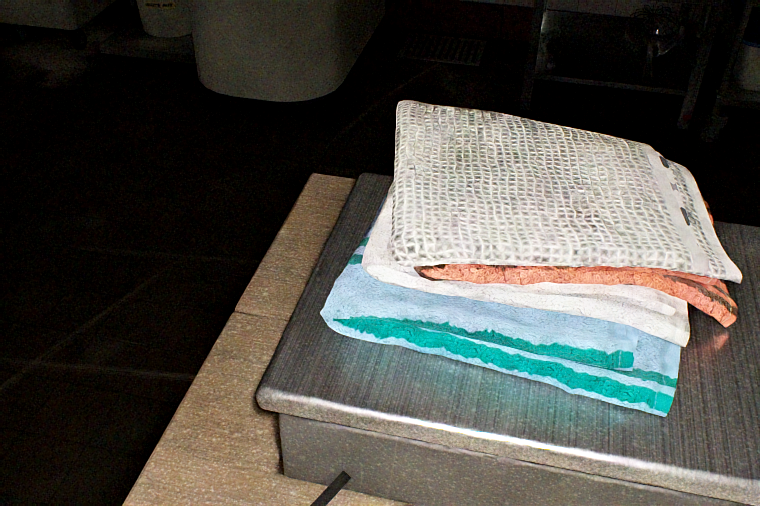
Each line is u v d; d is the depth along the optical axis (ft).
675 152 8.827
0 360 6.147
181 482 1.568
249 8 8.268
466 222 1.453
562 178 1.579
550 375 1.369
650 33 10.059
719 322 1.496
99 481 5.290
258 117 9.299
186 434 1.662
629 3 10.544
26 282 6.885
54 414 5.734
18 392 5.893
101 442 5.544
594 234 1.428
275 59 8.572
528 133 1.717
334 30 8.689
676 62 9.379
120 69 10.250
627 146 1.691
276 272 2.088
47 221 7.597
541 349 1.361
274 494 1.550
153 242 7.365
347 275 1.539
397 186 1.545
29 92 9.699
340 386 1.380
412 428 1.328
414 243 1.403
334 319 1.466
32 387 5.934
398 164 1.607
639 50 9.636
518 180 1.570
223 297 6.774
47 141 8.781
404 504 1.537
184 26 10.453
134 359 6.180
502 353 1.392
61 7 10.082
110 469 5.367
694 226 1.533
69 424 5.664
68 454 5.459
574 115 9.472
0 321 6.492
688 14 10.164
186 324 6.502
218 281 6.939
